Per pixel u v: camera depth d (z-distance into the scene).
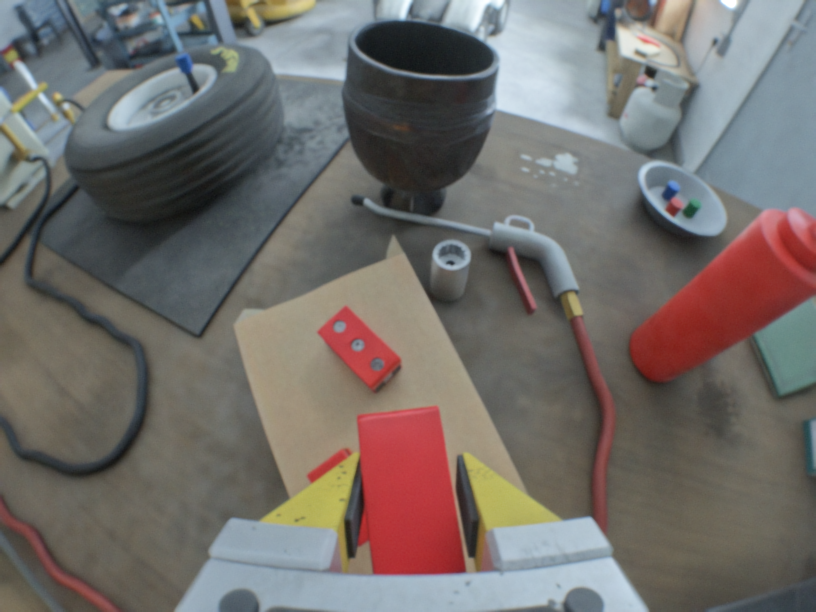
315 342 0.238
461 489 0.096
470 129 0.232
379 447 0.096
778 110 0.879
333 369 0.231
